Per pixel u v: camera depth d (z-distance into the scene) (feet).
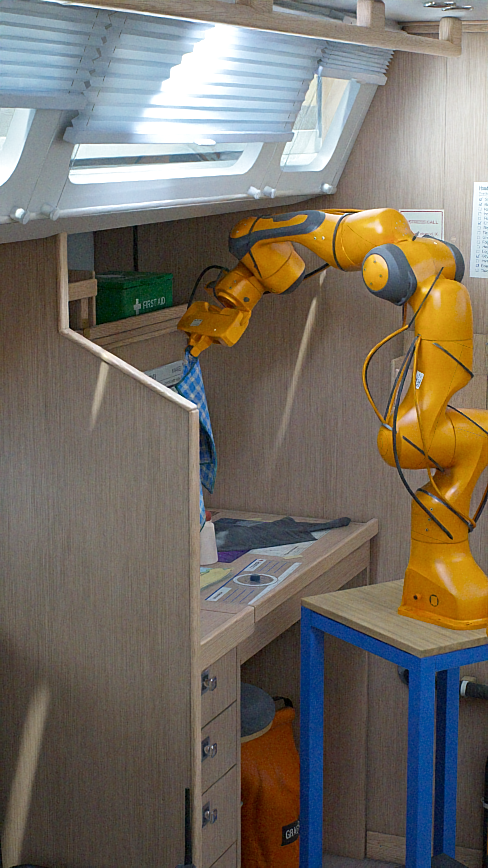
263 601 10.462
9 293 9.220
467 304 10.031
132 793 9.489
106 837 9.613
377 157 12.159
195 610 9.118
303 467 12.830
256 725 11.610
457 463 10.204
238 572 11.331
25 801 9.792
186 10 6.772
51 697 9.589
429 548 10.253
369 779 13.085
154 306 12.443
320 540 12.183
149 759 9.404
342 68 10.848
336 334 12.529
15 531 9.483
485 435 10.197
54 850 9.773
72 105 7.400
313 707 10.751
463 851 12.843
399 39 9.824
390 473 12.558
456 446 10.131
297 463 12.844
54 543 9.395
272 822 12.585
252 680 13.262
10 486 9.442
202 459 11.588
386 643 9.951
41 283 9.129
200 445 11.566
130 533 9.190
